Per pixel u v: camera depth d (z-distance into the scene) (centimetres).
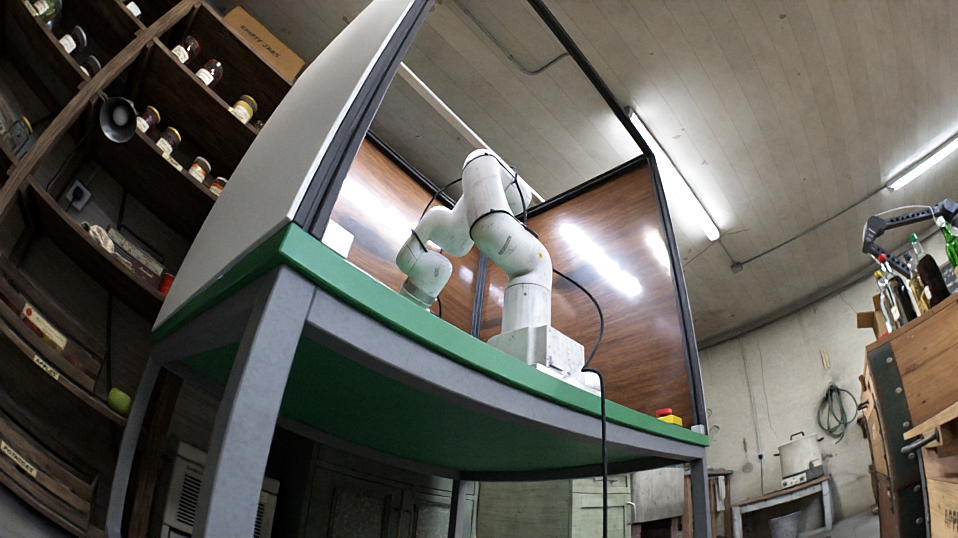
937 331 65.8
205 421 98.2
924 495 38.0
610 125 218.3
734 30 178.3
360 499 94.1
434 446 81.3
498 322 162.0
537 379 47.0
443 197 185.9
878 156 221.9
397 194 167.2
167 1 125.7
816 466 207.3
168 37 132.9
